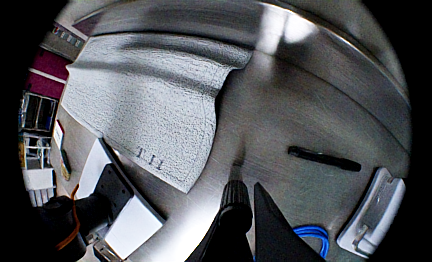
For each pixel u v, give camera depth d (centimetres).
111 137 20.8
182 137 18.5
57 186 145.9
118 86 20.2
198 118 18.0
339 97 15.9
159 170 18.9
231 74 18.7
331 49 10.5
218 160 18.2
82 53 26.0
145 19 17.6
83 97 23.3
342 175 15.1
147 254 18.9
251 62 18.4
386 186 9.8
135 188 19.2
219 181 18.0
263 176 17.1
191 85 16.4
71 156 23.8
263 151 17.4
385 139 13.4
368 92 11.4
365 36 6.4
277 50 16.1
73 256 6.2
